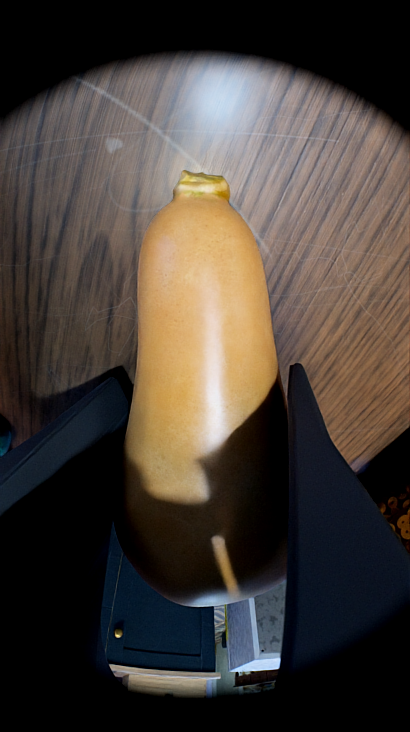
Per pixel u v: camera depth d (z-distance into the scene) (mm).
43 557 64
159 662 881
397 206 75
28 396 116
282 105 63
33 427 126
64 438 73
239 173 72
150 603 1054
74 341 101
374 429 125
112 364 106
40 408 119
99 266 86
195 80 60
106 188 74
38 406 119
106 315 96
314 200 75
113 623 944
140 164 71
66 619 67
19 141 66
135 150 69
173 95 62
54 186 73
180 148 69
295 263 85
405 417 121
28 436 129
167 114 64
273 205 77
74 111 63
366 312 94
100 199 76
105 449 86
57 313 95
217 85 60
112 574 1087
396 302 92
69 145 68
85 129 66
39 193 74
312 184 73
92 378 110
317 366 106
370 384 111
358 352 103
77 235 81
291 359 105
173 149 69
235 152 69
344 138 66
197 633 1015
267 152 69
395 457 137
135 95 62
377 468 141
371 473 144
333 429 125
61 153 69
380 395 114
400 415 120
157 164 71
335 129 65
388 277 87
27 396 116
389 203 75
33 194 74
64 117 64
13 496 59
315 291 90
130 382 111
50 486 68
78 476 76
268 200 76
